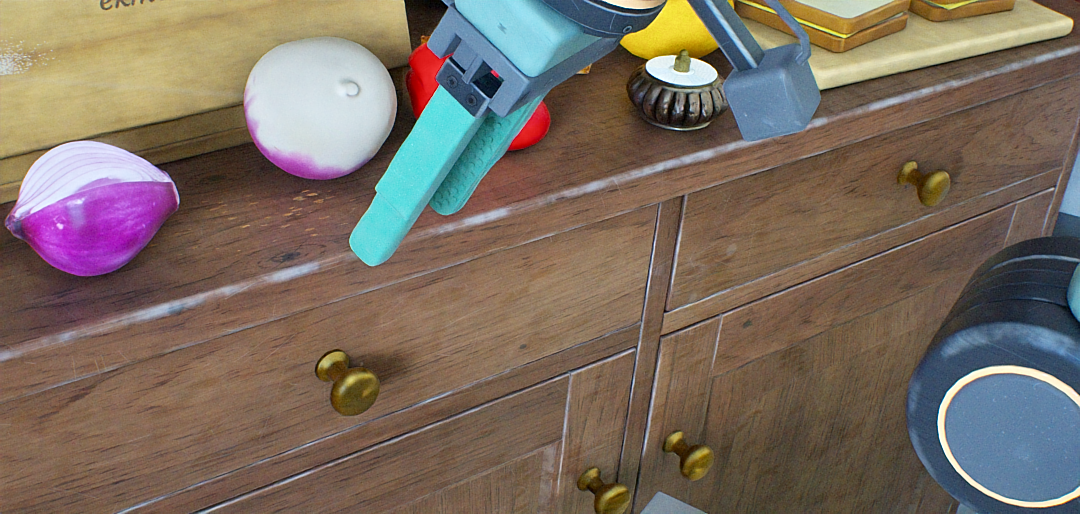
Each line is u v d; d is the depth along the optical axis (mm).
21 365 602
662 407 971
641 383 941
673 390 969
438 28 438
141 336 635
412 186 483
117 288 647
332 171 728
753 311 983
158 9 720
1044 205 1192
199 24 736
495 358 830
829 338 1085
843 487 1224
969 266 1160
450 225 728
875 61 949
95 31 701
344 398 716
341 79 709
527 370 856
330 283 693
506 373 845
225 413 716
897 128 950
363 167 776
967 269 1161
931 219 1080
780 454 1120
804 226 969
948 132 1029
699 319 947
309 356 733
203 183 744
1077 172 1277
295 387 738
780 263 974
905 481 1306
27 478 657
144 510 715
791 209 949
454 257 739
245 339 699
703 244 905
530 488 932
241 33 752
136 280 654
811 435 1137
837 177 965
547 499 944
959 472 403
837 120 900
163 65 727
